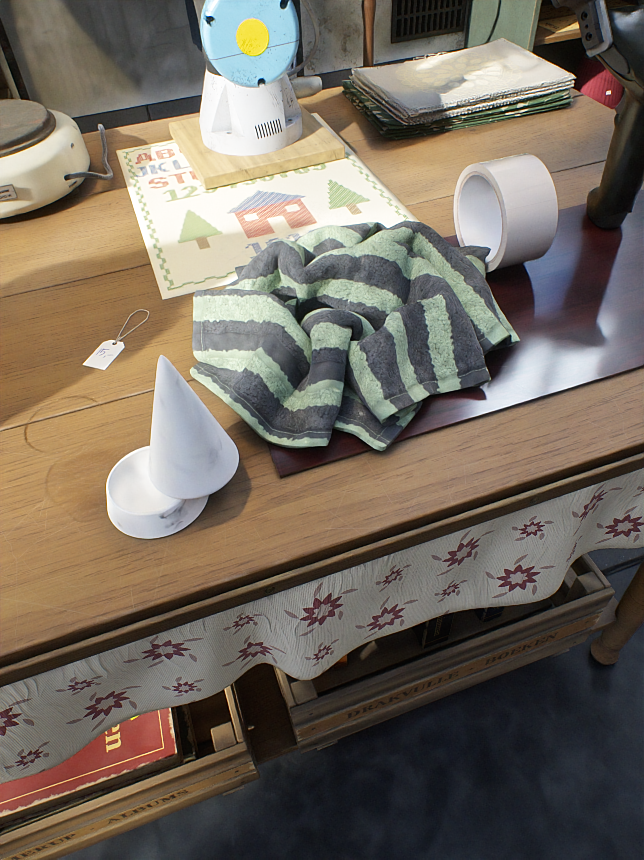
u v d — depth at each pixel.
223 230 0.667
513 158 0.534
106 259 0.640
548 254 0.599
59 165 0.692
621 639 1.009
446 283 0.485
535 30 2.026
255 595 0.391
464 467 0.432
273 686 0.942
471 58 0.884
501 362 0.498
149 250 0.647
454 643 0.973
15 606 0.377
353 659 0.952
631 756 0.988
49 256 0.649
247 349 0.485
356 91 0.872
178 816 0.963
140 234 0.670
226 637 0.427
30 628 0.367
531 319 0.533
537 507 0.441
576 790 0.960
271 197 0.711
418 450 0.445
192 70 2.160
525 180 0.517
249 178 0.739
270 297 0.469
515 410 0.466
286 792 0.978
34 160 0.670
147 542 0.404
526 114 0.826
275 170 0.745
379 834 0.934
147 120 2.222
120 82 2.111
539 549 0.477
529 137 0.785
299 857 0.919
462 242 0.598
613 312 0.534
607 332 0.516
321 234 0.550
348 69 2.334
